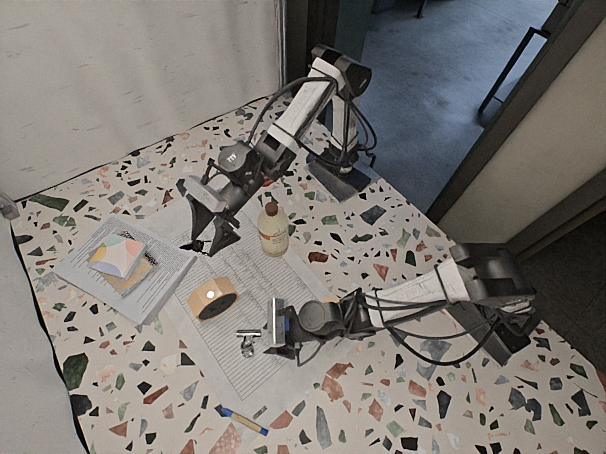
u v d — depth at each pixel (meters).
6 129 0.773
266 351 0.670
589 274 1.698
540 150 0.940
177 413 0.657
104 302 0.741
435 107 2.397
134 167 1.003
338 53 0.628
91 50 0.767
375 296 0.556
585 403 0.703
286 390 0.689
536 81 0.845
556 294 1.627
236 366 0.710
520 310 0.619
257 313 0.775
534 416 0.685
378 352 0.740
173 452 0.622
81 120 0.864
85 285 0.761
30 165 0.867
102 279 0.770
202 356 0.717
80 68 0.783
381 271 0.851
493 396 0.702
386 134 2.211
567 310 1.584
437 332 0.771
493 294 0.426
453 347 0.754
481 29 3.074
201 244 0.669
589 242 1.808
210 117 1.136
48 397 0.603
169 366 0.703
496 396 0.702
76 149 0.919
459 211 1.324
